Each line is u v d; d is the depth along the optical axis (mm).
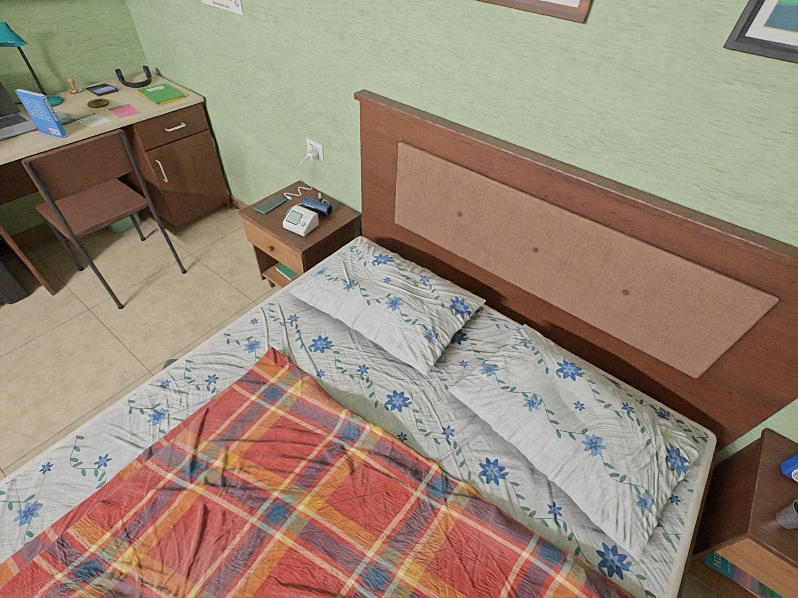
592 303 1395
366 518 1049
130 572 946
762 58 879
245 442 1160
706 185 1068
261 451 1154
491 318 1547
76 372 1925
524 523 1064
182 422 1204
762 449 1263
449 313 1424
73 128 1995
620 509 1012
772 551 1080
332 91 1710
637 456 1075
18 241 2465
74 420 1764
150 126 2197
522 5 1090
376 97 1529
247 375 1314
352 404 1275
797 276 1005
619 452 1076
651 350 1351
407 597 939
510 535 1001
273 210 1996
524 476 1147
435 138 1448
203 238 2634
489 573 978
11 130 1920
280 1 1621
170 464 1115
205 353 1379
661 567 1011
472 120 1383
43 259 2434
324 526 1032
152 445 1153
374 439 1168
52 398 1829
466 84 1327
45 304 2198
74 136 1946
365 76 1562
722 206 1071
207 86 2277
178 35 2184
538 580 968
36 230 2510
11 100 2015
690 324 1221
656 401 1338
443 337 1372
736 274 1086
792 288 1025
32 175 1628
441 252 1747
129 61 2473
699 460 1203
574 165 1252
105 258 2464
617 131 1128
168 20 2166
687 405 1400
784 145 933
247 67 1971
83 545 978
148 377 1924
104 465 1115
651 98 1040
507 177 1354
